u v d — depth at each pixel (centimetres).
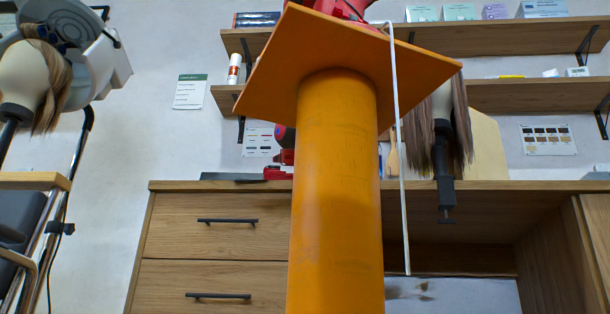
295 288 63.8
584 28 186.2
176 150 195.9
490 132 150.9
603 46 195.5
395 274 159.7
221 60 218.4
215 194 125.4
